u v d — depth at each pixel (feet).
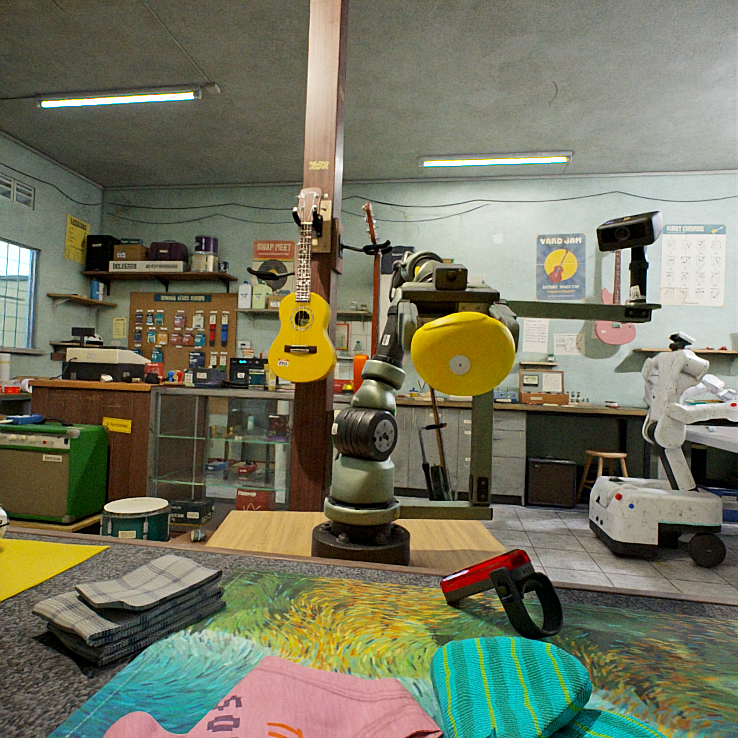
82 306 16.029
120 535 6.385
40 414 7.936
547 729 0.739
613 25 8.316
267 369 7.708
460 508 2.842
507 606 1.130
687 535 10.670
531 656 0.881
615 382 13.994
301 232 4.966
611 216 14.135
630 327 13.553
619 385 13.974
